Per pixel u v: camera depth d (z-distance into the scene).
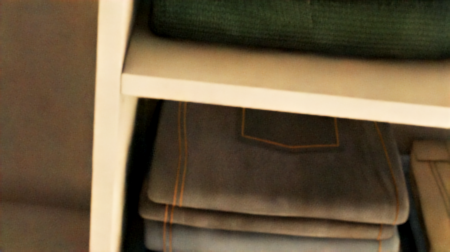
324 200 0.815
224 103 0.700
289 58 0.746
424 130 1.192
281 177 0.839
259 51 0.751
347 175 0.851
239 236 0.848
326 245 0.847
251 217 0.824
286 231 0.830
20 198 1.256
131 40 0.741
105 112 0.701
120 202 0.830
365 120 0.945
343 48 0.742
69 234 1.190
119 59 0.677
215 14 0.719
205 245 0.848
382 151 0.896
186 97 0.697
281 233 0.834
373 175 0.857
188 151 0.862
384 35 0.733
